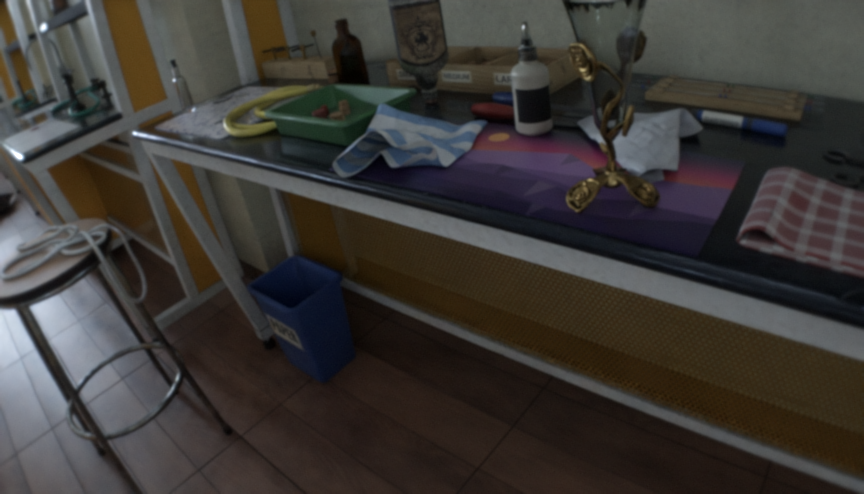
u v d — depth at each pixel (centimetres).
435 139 70.1
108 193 219.5
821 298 35.9
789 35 72.5
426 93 92.2
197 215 140.0
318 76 128.3
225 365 166.9
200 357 172.3
